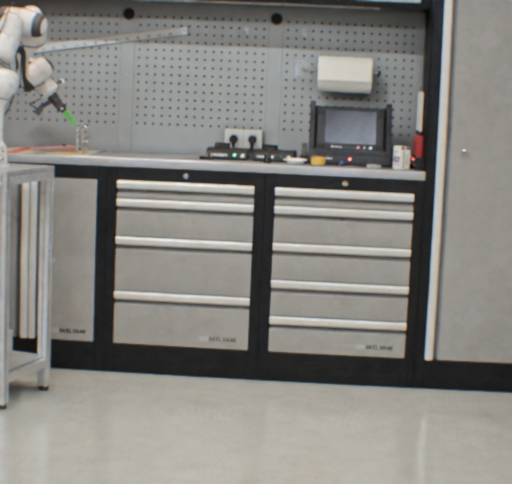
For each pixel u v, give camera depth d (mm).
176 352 5624
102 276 5601
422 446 4678
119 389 5347
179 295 5581
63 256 5601
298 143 5901
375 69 5834
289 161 5552
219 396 5306
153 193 5550
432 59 5389
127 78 5911
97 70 5917
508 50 5363
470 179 5444
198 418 4950
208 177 5515
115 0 5870
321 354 5590
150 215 5553
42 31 5137
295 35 5838
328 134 5674
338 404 5252
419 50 5810
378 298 5536
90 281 5607
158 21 5870
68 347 5653
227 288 5572
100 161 5533
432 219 5477
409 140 5866
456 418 5091
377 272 5521
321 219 5517
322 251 5514
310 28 5829
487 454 4597
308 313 5563
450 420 5058
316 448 4607
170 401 5189
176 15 5861
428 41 5561
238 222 5532
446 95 5394
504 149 5418
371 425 4946
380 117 5679
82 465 4283
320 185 5489
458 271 5498
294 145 5903
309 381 5602
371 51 5853
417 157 5529
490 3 5342
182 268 5574
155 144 5944
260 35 5848
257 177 5502
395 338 5553
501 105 5395
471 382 5557
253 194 5532
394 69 5829
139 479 4164
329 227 5509
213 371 5624
